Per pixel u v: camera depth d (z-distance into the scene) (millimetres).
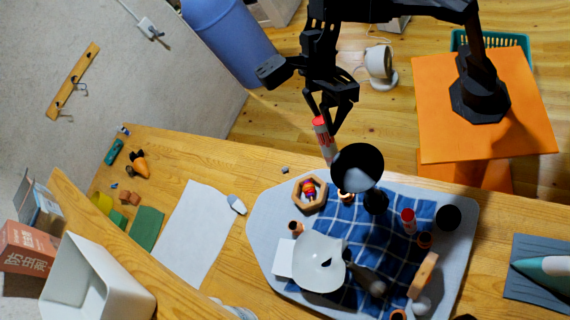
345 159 507
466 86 743
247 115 2454
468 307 512
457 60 874
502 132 708
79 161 1494
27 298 381
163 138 1346
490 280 514
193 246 953
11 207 723
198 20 1953
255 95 2529
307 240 718
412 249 610
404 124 1740
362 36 2268
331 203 760
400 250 623
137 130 1524
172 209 1087
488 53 833
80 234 501
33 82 1181
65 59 1305
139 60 1708
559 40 1417
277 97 2385
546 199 1124
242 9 2071
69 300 383
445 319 502
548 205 509
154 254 1023
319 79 440
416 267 587
